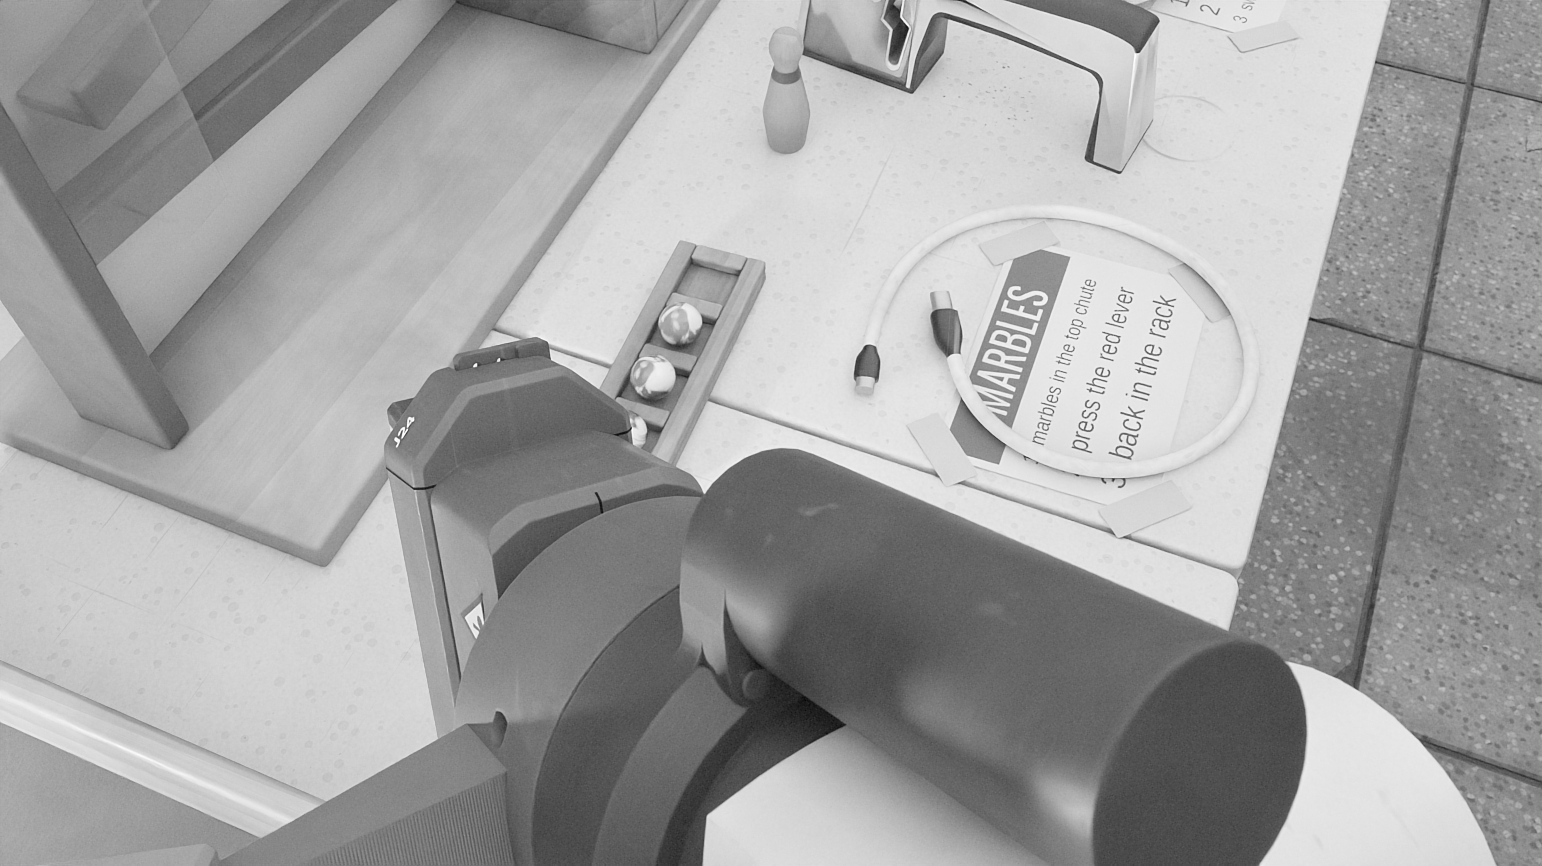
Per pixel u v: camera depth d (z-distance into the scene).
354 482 0.644
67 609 0.627
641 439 0.651
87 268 0.568
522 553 0.295
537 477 0.311
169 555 0.643
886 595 0.185
